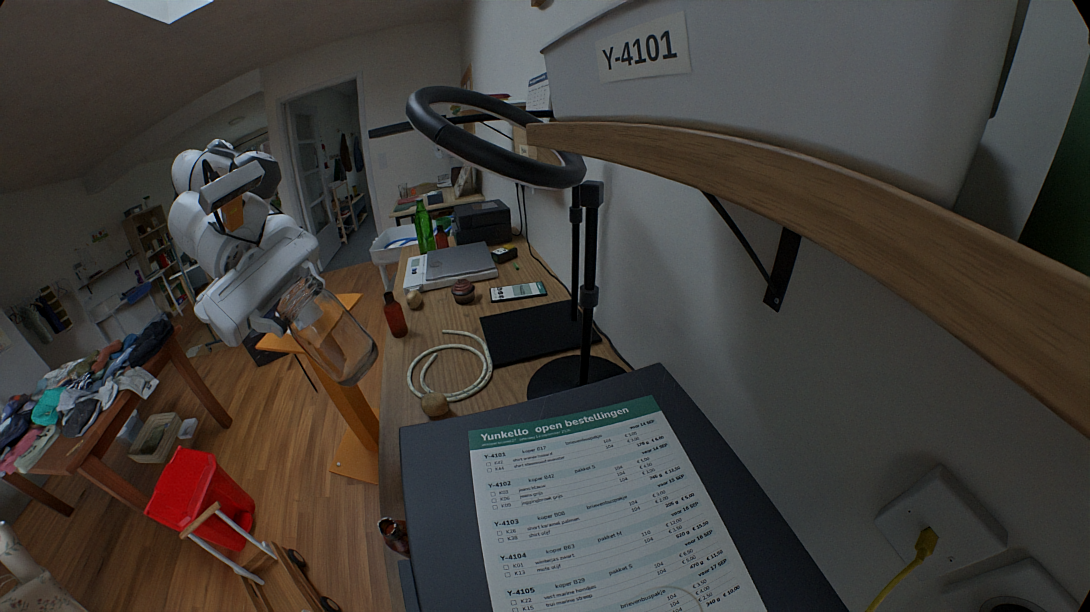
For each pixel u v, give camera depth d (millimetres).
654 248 474
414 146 2717
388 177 2796
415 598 162
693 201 361
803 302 231
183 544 512
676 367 475
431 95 318
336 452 1232
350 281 2841
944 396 83
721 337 364
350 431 1354
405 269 1064
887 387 137
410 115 275
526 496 253
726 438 367
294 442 1248
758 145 64
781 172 59
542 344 680
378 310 2350
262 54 1300
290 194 2442
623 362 638
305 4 938
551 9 518
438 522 228
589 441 302
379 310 2349
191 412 1231
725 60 71
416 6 1574
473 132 2081
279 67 1645
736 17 55
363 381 1685
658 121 125
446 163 2925
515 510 240
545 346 674
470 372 631
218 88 1368
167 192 2333
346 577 721
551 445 301
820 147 55
